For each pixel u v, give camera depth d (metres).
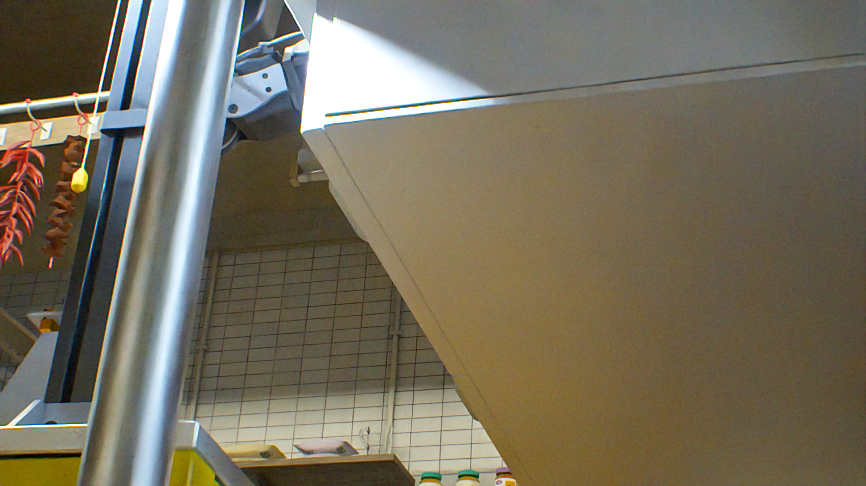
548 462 1.355
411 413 4.365
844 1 0.800
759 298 1.029
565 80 0.825
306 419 4.456
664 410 1.226
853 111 0.815
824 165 0.867
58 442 0.699
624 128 0.843
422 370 4.435
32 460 0.699
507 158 0.879
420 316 1.095
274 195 4.973
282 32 5.019
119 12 4.965
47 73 5.318
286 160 5.043
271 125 1.294
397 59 0.870
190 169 0.639
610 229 0.951
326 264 4.753
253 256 4.856
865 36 0.784
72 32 5.083
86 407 0.878
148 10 1.073
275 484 4.264
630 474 1.373
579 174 0.891
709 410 1.221
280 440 4.441
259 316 4.716
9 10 4.988
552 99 0.821
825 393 1.175
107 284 0.932
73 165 2.722
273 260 4.823
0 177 5.389
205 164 0.647
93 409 0.583
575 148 0.865
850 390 1.167
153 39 1.043
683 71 0.805
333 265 4.743
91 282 0.947
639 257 0.984
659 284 1.018
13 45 5.172
